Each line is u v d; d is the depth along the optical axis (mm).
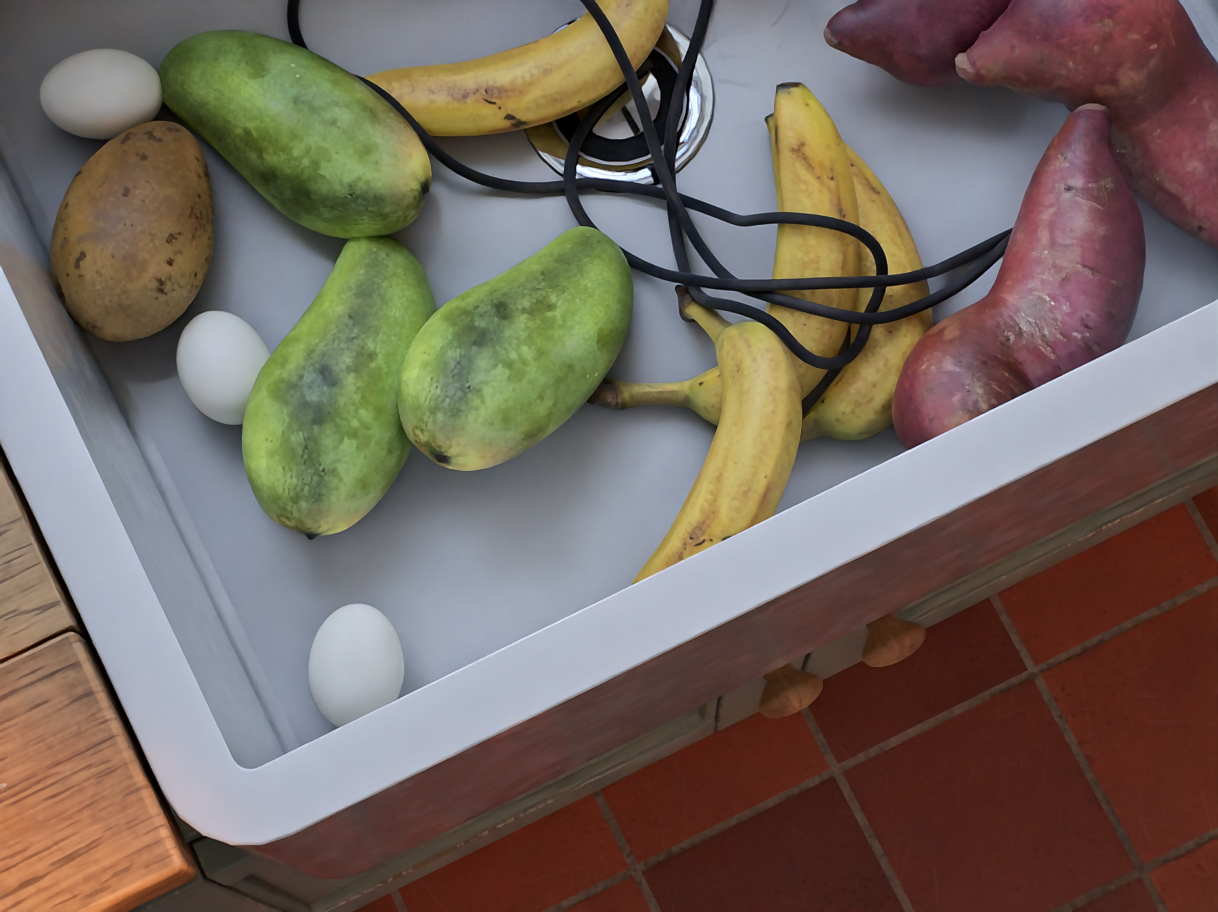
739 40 1334
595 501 1285
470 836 1703
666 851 1922
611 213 1316
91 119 1293
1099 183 1230
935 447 1058
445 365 1219
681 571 1049
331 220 1276
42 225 1317
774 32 1335
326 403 1234
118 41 1339
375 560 1281
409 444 1258
